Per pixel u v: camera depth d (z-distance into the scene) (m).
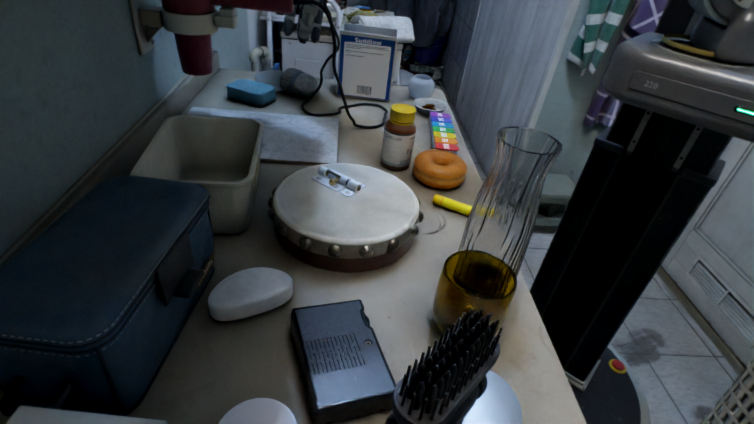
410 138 0.753
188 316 0.468
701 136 0.799
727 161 1.778
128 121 0.699
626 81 0.660
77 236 0.390
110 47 0.632
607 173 0.926
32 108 0.484
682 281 1.966
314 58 1.669
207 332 0.461
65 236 0.387
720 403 1.219
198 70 0.739
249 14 1.470
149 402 0.393
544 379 0.459
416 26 3.805
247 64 1.488
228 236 0.590
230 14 0.697
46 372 0.335
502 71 2.523
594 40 1.766
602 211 0.964
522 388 0.448
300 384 0.424
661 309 1.867
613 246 0.979
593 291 1.054
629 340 1.702
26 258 0.359
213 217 0.566
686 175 0.831
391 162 0.776
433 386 0.218
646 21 1.728
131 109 0.707
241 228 0.588
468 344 0.248
